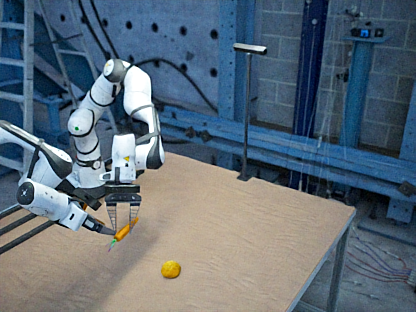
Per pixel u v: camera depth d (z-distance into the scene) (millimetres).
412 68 3208
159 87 6406
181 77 6097
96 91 1920
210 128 3677
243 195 2080
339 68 3522
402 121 3380
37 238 1774
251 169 4193
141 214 1933
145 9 6047
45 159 1294
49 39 4414
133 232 1808
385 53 3280
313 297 2665
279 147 3345
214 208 1975
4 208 3630
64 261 1639
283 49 3746
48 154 1291
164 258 1651
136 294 1477
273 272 1574
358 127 3314
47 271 1588
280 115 3988
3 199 3764
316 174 3240
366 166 2991
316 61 3406
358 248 3087
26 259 1651
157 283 1526
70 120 1915
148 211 1955
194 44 5772
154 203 2018
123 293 1482
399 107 3357
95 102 1928
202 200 2040
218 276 1557
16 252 1691
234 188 2143
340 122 3677
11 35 4006
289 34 3667
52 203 1259
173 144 4835
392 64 3278
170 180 2223
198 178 2241
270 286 1508
